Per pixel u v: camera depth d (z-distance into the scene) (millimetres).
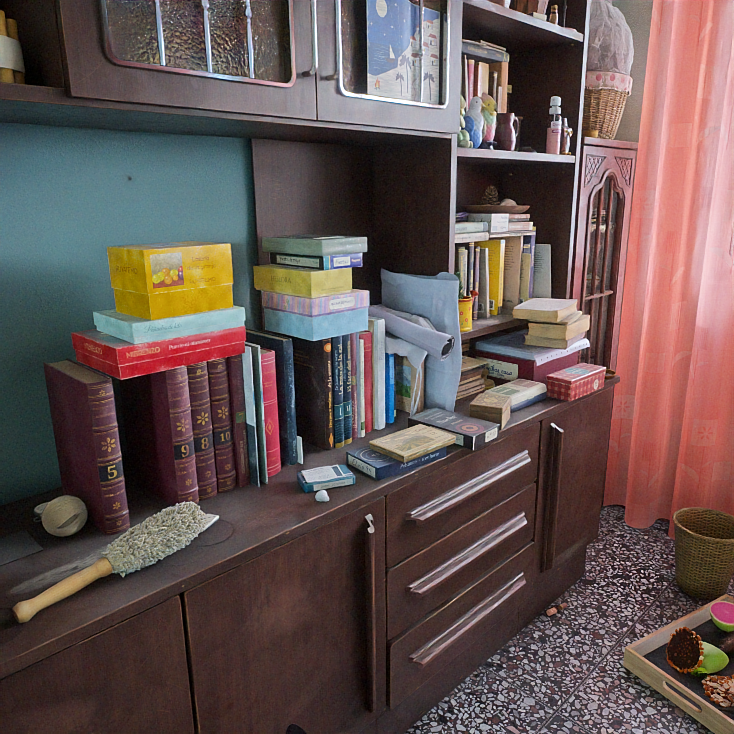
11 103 864
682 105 2007
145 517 1125
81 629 841
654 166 2210
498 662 1767
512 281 1960
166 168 1289
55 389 1108
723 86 2034
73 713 868
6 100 838
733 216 1973
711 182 2116
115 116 1012
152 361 1044
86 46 873
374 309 1549
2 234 1101
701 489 2245
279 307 1324
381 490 1235
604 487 2684
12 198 1102
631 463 2389
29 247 1135
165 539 966
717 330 2078
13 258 1120
